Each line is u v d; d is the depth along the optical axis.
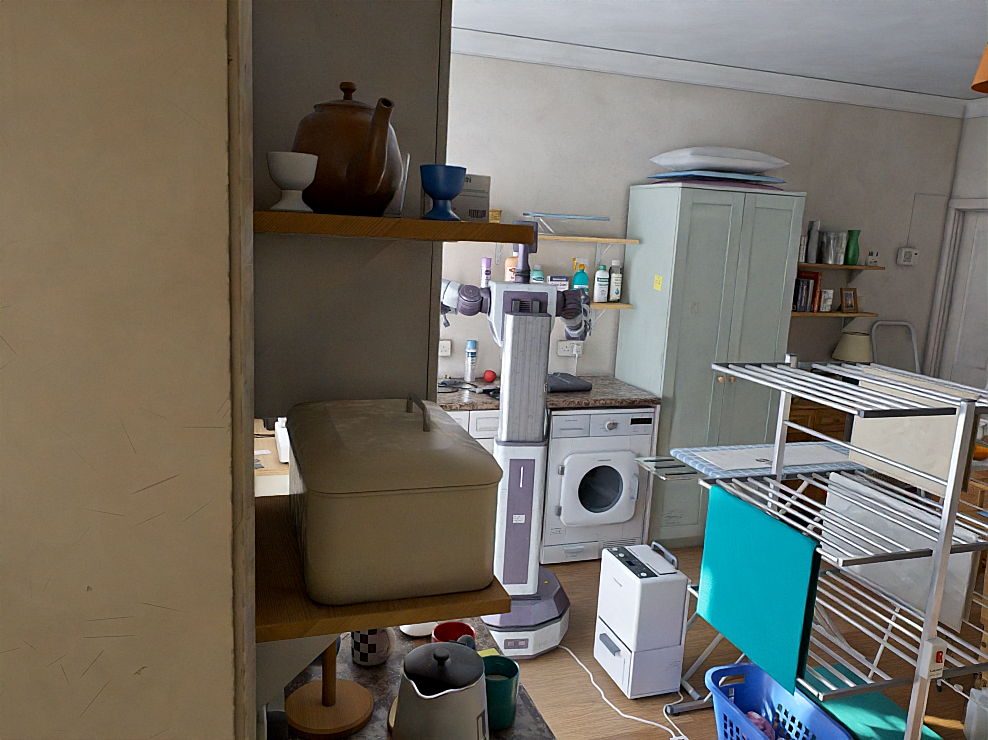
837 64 4.208
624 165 4.398
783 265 4.224
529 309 3.078
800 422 4.616
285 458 3.148
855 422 2.710
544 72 4.144
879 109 4.890
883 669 3.263
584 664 3.178
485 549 0.909
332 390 1.199
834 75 4.487
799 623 2.198
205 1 0.489
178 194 0.506
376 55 1.125
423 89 1.156
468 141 4.083
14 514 0.511
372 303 1.193
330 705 1.327
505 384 3.012
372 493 0.844
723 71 4.438
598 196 4.384
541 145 4.217
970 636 3.582
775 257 4.197
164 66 0.489
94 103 0.480
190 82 0.495
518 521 3.104
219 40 0.496
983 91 2.277
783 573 2.260
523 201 4.245
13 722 0.536
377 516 0.854
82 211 0.490
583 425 3.974
